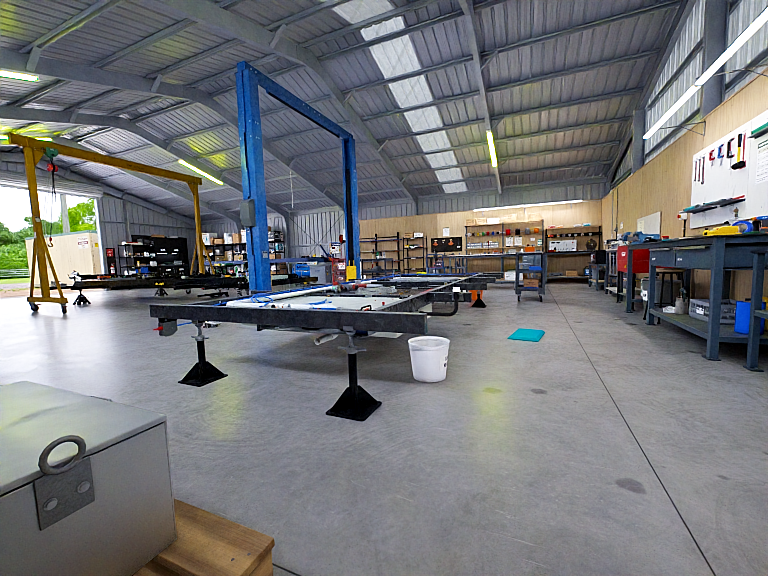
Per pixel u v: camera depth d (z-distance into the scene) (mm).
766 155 2870
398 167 10101
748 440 1401
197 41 5320
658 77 5815
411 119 7876
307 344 3315
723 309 3063
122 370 2660
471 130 8150
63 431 717
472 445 1432
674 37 5076
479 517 1033
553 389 2002
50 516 588
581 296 6402
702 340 2984
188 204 14402
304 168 10595
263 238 5161
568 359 2567
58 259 16091
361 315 1728
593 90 6642
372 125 8225
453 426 1599
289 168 9985
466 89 6832
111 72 5710
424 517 1040
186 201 14128
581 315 4404
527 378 2196
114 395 2136
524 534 965
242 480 1249
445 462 1318
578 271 9942
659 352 2670
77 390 2247
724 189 3489
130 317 5577
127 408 825
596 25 5256
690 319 3022
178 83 6978
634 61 5933
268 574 797
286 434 1576
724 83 3881
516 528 987
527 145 8551
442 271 11621
